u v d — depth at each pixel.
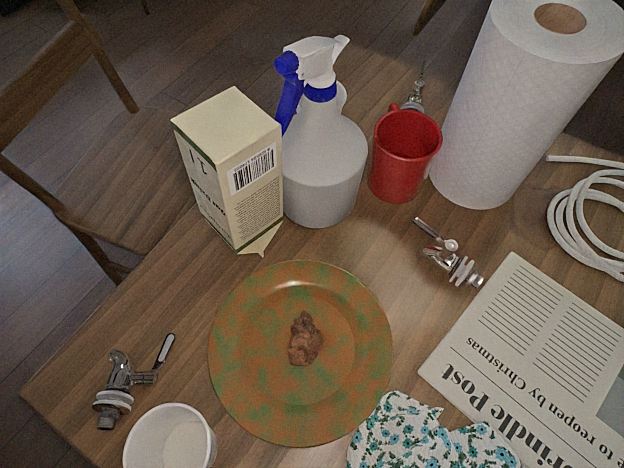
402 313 0.471
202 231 0.522
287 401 0.419
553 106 0.379
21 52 1.806
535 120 0.395
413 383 0.434
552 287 0.480
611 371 0.434
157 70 1.753
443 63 1.782
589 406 0.417
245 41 1.849
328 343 0.449
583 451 0.397
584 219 0.524
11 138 0.749
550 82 0.356
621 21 0.364
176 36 1.865
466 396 0.421
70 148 1.541
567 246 0.505
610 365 0.437
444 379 0.429
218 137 0.336
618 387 0.426
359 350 0.441
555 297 0.474
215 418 0.416
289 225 0.527
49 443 1.060
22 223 1.380
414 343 0.454
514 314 0.464
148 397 0.426
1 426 1.079
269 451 0.402
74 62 0.834
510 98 0.385
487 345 0.446
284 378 0.431
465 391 0.423
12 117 0.744
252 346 0.447
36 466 1.035
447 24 1.916
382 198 0.538
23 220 1.386
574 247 0.506
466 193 0.517
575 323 0.459
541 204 0.545
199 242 0.515
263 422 0.399
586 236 0.521
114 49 1.820
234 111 0.353
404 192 0.516
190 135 0.336
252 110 0.355
